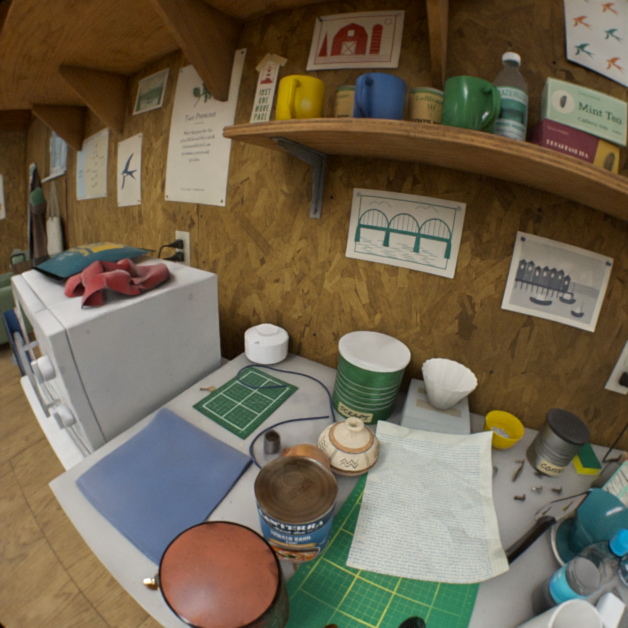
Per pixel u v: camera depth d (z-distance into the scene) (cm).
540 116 31.7
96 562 62.9
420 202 48.9
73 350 30.6
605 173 20.1
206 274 55.7
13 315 137.5
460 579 23.5
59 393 35.7
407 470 41.4
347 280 60.2
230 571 14.7
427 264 51.8
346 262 59.1
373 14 38.1
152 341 44.7
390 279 56.2
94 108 63.8
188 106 63.0
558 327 43.8
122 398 40.2
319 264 61.9
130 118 75.0
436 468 41.8
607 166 25.2
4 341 146.9
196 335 55.1
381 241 54.3
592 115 23.3
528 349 47.7
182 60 59.0
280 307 70.0
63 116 79.2
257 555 16.5
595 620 8.9
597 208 33.1
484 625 17.2
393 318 58.4
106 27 35.7
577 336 42.3
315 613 20.2
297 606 20.8
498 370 51.7
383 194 51.3
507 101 30.8
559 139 27.3
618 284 35.8
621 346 37.9
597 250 36.5
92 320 33.0
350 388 49.5
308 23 43.6
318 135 36.1
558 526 27.0
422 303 54.8
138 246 90.6
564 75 28.4
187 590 12.6
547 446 38.4
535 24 26.3
